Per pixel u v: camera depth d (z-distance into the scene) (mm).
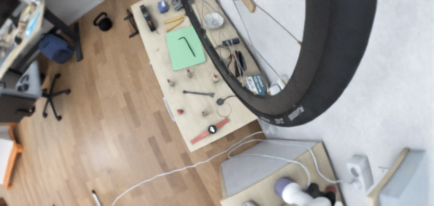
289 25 505
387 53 219
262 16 630
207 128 829
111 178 1327
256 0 603
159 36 914
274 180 563
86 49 1548
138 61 1511
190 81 868
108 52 1534
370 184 350
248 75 873
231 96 851
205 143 817
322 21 96
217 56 554
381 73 254
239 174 789
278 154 774
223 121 830
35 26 811
